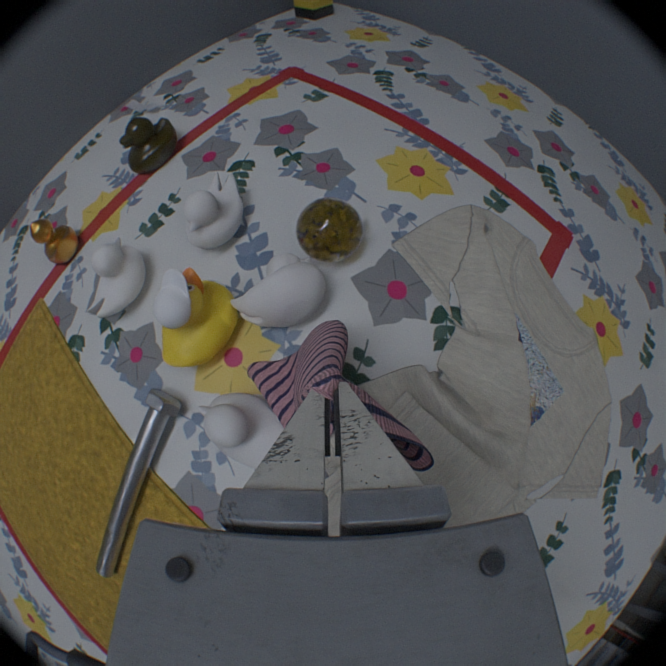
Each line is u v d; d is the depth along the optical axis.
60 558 0.255
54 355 0.321
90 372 0.319
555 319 0.321
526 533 0.058
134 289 0.316
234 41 0.484
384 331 0.323
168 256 0.350
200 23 0.417
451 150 0.381
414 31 0.484
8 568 0.241
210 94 0.428
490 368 0.301
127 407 0.309
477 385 0.301
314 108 0.405
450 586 0.050
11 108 0.251
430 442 0.284
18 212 0.396
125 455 0.293
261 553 0.059
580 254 0.342
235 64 0.453
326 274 0.339
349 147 0.382
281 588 0.052
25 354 0.322
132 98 0.449
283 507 0.077
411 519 0.073
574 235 0.349
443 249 0.341
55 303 0.343
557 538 0.260
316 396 0.123
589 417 0.291
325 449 0.107
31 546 0.255
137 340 0.327
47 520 0.268
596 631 0.209
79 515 0.273
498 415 0.293
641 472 0.268
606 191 0.372
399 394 0.306
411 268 0.339
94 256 0.272
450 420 0.278
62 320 0.336
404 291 0.333
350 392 0.125
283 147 0.385
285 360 0.302
